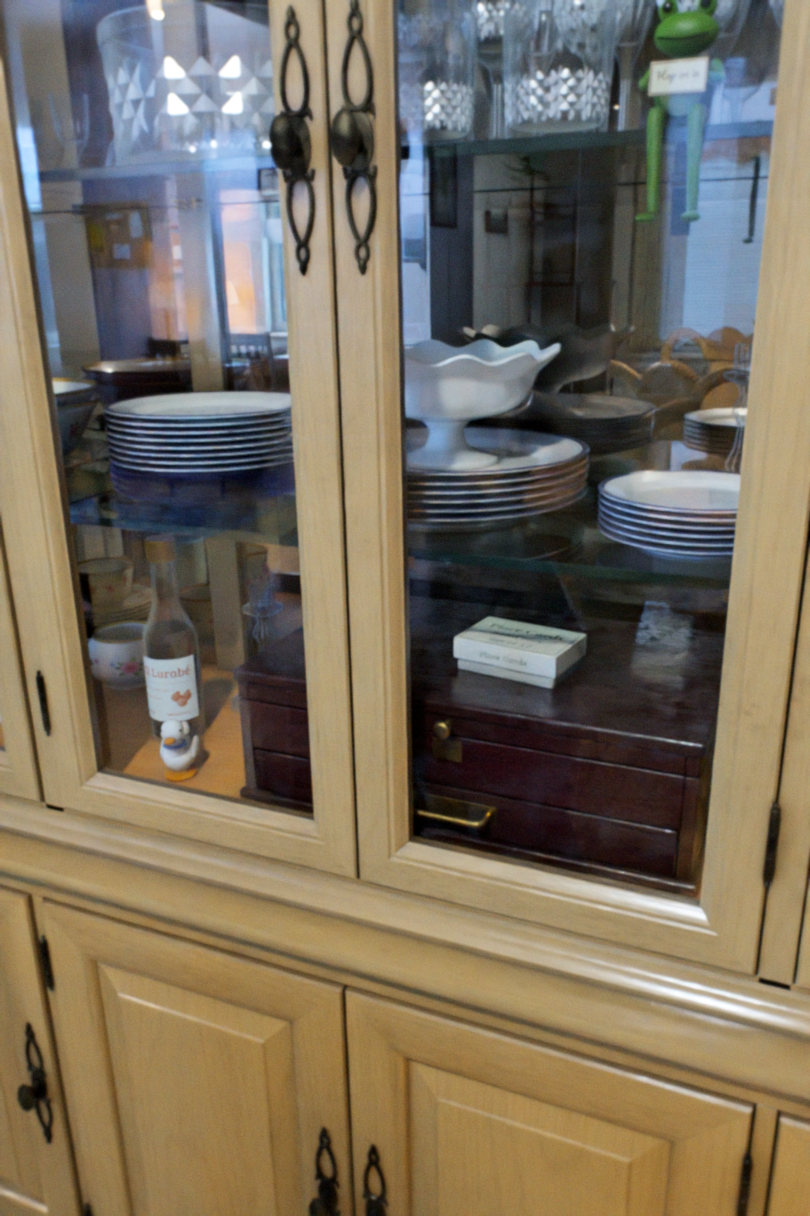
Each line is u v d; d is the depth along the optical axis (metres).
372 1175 0.957
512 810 0.880
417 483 0.824
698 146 0.639
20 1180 1.217
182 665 1.097
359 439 0.762
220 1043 0.987
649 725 0.821
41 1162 1.183
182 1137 1.059
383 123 0.684
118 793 0.992
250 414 0.923
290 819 0.920
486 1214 0.912
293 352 0.764
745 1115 0.766
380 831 0.872
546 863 0.878
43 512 0.915
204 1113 1.031
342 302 0.732
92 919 1.008
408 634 0.819
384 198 0.700
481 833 0.901
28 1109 1.112
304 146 0.705
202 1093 1.023
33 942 1.061
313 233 0.725
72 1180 1.171
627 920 0.799
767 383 0.635
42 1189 1.217
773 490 0.652
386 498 0.770
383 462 0.761
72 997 1.059
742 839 0.737
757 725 0.706
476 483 0.823
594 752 0.830
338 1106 0.946
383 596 0.798
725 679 0.713
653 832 0.831
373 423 0.753
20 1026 1.113
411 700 0.884
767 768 0.713
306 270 0.734
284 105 0.700
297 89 0.696
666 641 1.006
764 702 0.699
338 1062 0.927
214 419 0.924
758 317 0.632
